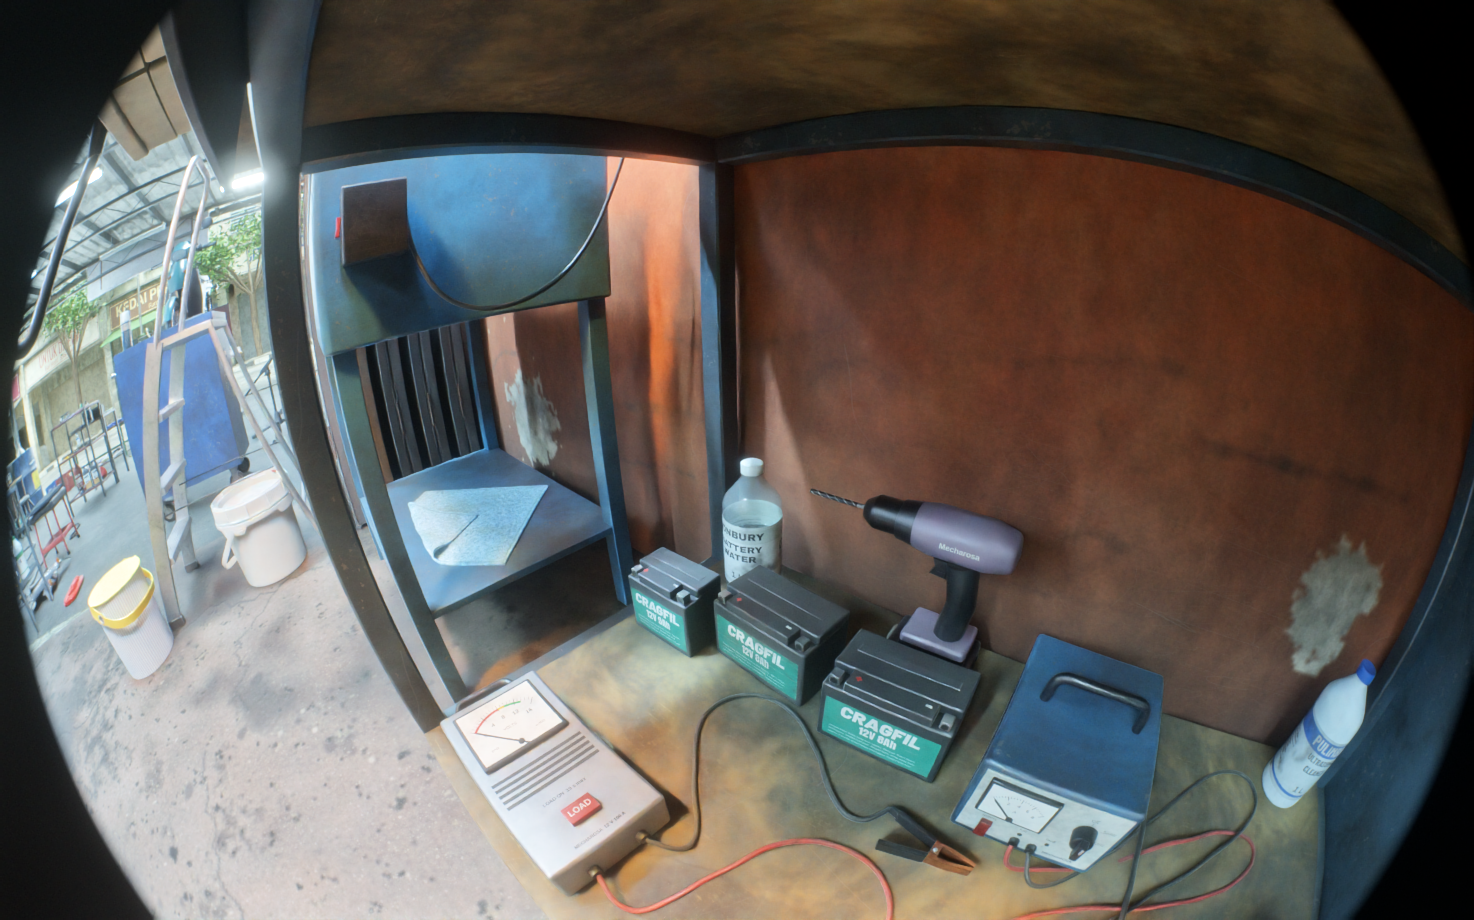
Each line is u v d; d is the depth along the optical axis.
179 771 0.307
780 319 0.712
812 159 0.583
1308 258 0.225
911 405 0.623
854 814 0.418
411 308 0.525
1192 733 0.407
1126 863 0.286
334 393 0.909
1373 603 0.215
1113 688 0.338
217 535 1.107
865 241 0.584
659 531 1.107
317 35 0.113
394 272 0.489
